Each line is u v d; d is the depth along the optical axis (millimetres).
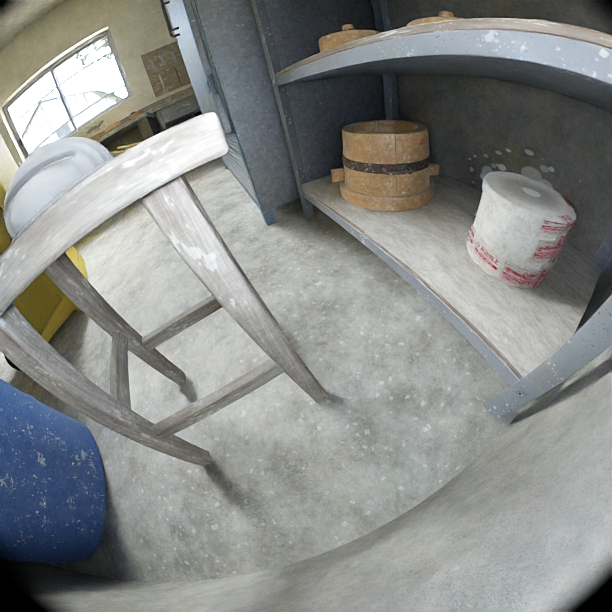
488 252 342
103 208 92
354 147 493
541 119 287
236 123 593
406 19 386
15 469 116
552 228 222
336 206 609
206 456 345
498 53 94
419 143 442
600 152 192
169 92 1908
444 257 410
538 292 305
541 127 299
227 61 451
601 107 123
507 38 77
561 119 241
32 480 136
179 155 101
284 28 430
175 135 94
